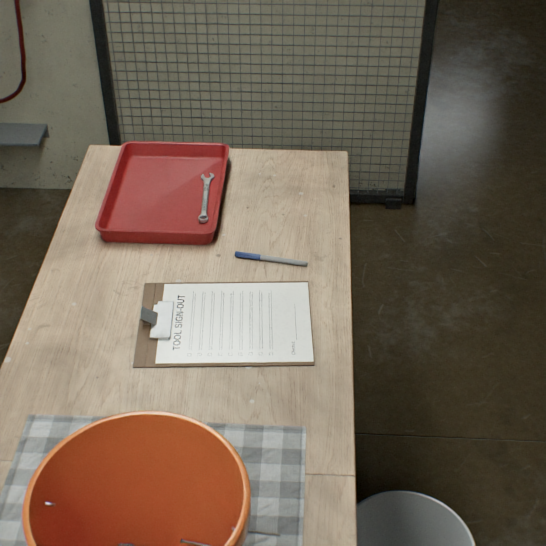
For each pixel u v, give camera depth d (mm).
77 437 1097
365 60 3202
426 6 2994
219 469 1114
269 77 3270
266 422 1464
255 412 1481
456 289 3149
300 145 3405
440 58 4528
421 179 3686
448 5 5032
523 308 3069
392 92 3278
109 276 1757
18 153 3560
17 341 1618
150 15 3141
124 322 1654
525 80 4337
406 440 2629
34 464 1402
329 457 1407
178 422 1118
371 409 2724
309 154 2093
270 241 1838
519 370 2843
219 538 1182
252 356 1575
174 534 1244
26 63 3296
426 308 3074
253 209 1925
